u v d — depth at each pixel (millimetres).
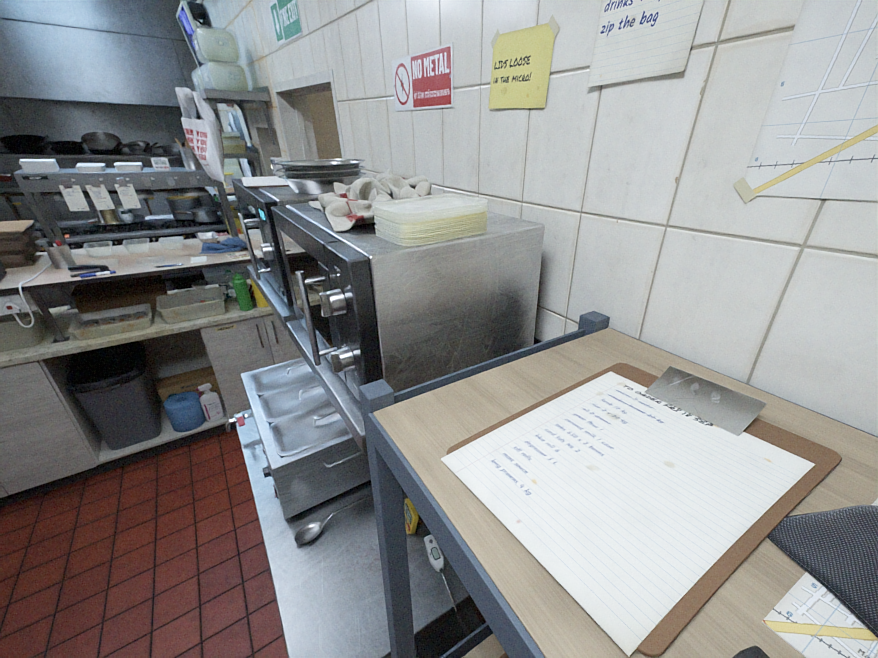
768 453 444
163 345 3056
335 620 1006
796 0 459
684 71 552
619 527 365
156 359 3070
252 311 2640
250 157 2984
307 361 949
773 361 548
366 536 1188
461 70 911
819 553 351
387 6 1098
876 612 313
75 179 2361
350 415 724
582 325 723
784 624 310
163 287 2684
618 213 670
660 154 597
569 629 303
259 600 1927
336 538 1187
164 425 2843
